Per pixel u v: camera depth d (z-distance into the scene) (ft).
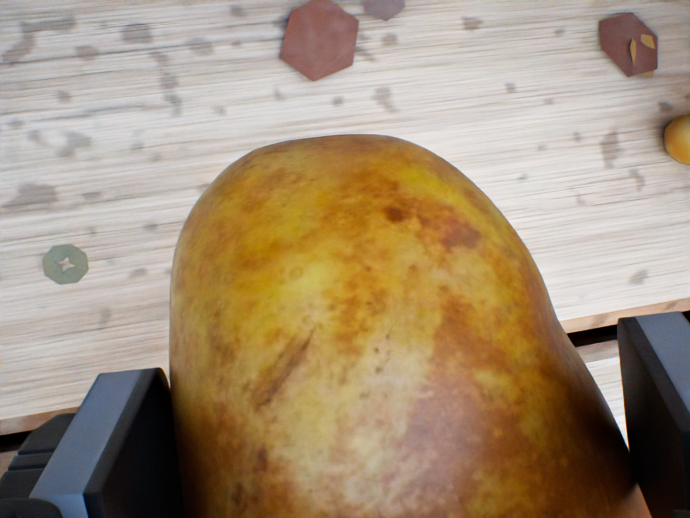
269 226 0.478
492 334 0.462
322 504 0.436
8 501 0.397
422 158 0.508
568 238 0.787
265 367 0.452
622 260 0.798
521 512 0.446
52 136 0.693
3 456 0.687
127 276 0.703
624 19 0.801
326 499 0.436
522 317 0.476
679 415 0.405
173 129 0.714
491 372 0.456
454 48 0.768
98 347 0.697
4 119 0.685
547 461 0.459
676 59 0.815
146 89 0.710
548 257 0.782
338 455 0.438
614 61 0.798
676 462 0.408
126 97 0.706
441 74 0.764
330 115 0.742
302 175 0.496
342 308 0.453
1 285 0.682
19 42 0.689
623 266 0.798
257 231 0.479
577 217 0.789
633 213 0.802
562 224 0.786
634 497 0.500
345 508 0.435
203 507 0.471
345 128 0.745
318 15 0.741
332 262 0.462
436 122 0.762
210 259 0.485
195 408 0.473
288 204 0.483
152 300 0.707
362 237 0.469
